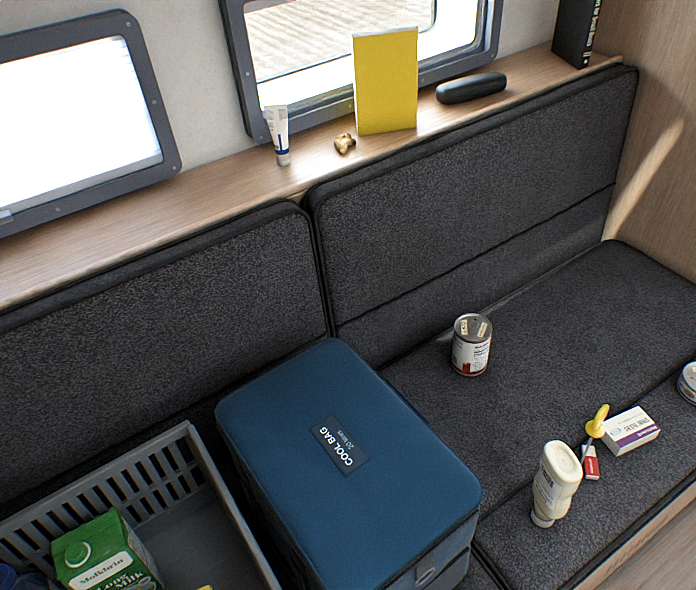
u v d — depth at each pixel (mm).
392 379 1174
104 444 918
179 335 887
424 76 1190
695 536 1346
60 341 782
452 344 1234
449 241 1141
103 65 849
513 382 1142
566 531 926
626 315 1255
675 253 1359
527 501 966
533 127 1114
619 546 984
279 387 853
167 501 918
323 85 1166
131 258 835
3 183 858
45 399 812
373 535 684
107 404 877
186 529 953
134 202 969
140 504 883
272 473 749
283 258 927
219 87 990
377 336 1176
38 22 791
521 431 1061
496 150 1085
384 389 838
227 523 957
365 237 1005
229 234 864
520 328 1249
